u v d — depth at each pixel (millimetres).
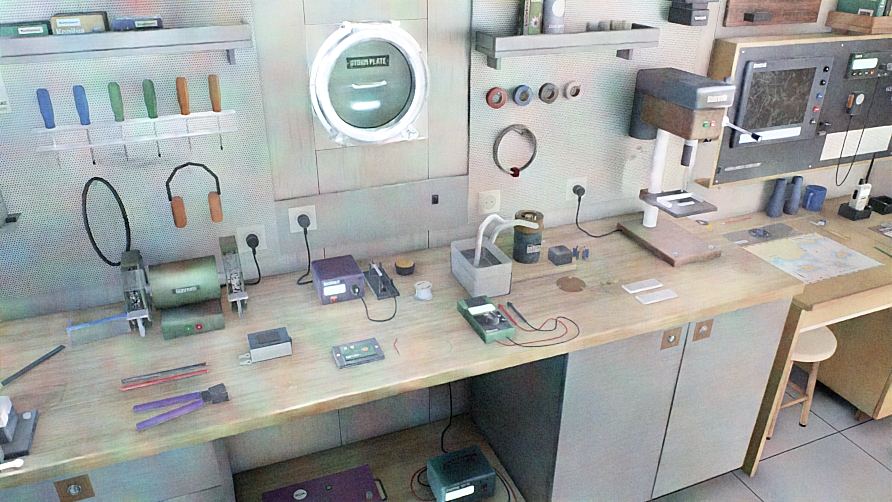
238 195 1884
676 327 1889
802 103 2390
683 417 2098
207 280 1699
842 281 2206
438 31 1904
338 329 1766
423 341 1715
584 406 1888
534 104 2116
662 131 2141
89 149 1683
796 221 2659
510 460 2285
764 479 2420
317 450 2421
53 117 1601
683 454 2191
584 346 1748
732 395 2148
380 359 1638
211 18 1657
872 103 2567
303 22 1755
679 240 2198
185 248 1893
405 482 2286
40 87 1581
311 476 2309
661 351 1911
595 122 2235
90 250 1794
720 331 1975
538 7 1872
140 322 1634
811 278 2221
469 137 2081
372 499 1978
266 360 1639
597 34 1933
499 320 1747
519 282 1999
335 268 1901
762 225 2625
